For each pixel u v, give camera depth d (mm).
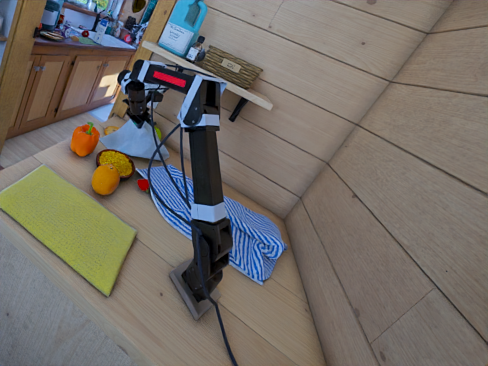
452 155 444
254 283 558
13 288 477
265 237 663
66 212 508
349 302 484
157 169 812
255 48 845
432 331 345
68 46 1905
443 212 410
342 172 706
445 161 451
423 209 442
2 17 1256
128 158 759
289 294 572
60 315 434
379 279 450
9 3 1254
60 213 500
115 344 392
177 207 679
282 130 842
